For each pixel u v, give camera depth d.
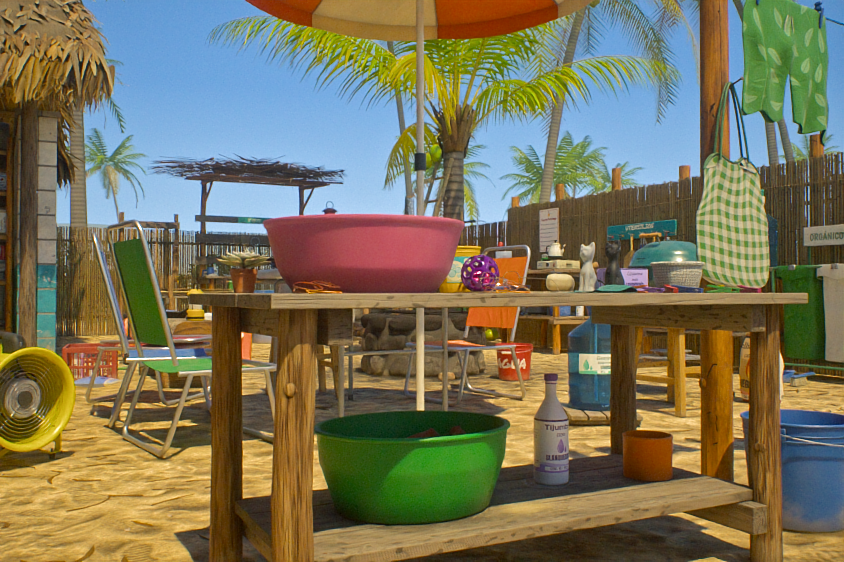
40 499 2.372
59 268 11.007
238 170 11.219
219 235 11.865
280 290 4.586
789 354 5.624
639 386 5.195
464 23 4.119
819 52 2.538
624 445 1.937
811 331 5.488
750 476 1.821
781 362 4.264
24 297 6.684
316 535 1.476
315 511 1.636
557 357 7.461
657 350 4.839
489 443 1.586
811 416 2.253
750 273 2.291
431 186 9.966
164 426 3.636
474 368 5.798
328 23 4.032
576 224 8.406
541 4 3.899
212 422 1.722
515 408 4.198
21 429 2.932
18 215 6.819
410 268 1.488
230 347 1.712
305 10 3.956
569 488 1.826
